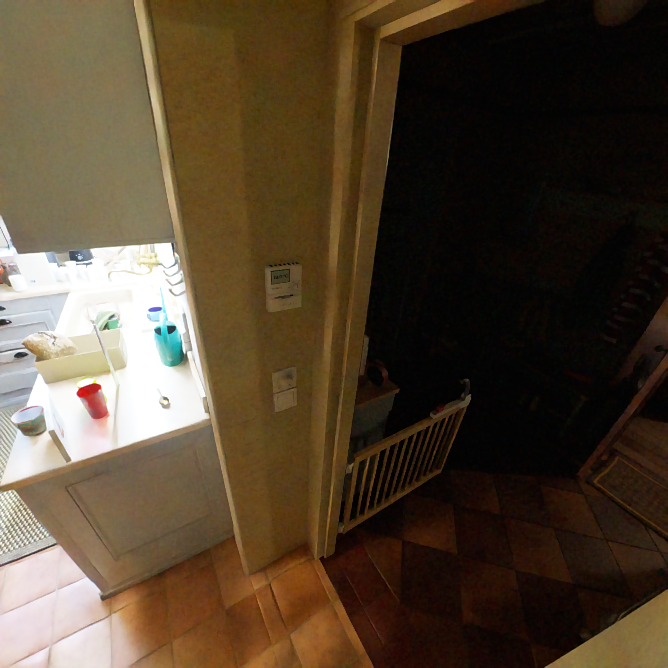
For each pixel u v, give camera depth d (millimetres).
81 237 744
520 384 2865
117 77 646
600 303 2081
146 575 1392
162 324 1325
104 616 1273
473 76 2001
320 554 1529
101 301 2191
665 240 1810
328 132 654
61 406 1157
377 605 1387
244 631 1274
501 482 2001
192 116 543
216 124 568
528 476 2053
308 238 783
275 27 543
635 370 1945
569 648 1275
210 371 813
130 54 639
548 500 1902
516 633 1318
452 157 2248
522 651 1264
